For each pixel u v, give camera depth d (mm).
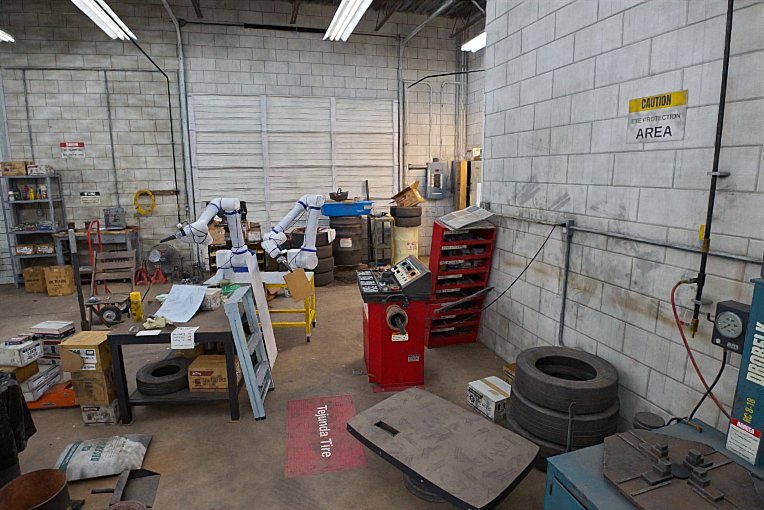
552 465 1551
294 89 7314
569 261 2903
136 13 6432
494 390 2944
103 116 6561
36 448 2528
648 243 2278
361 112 7700
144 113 6722
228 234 5207
